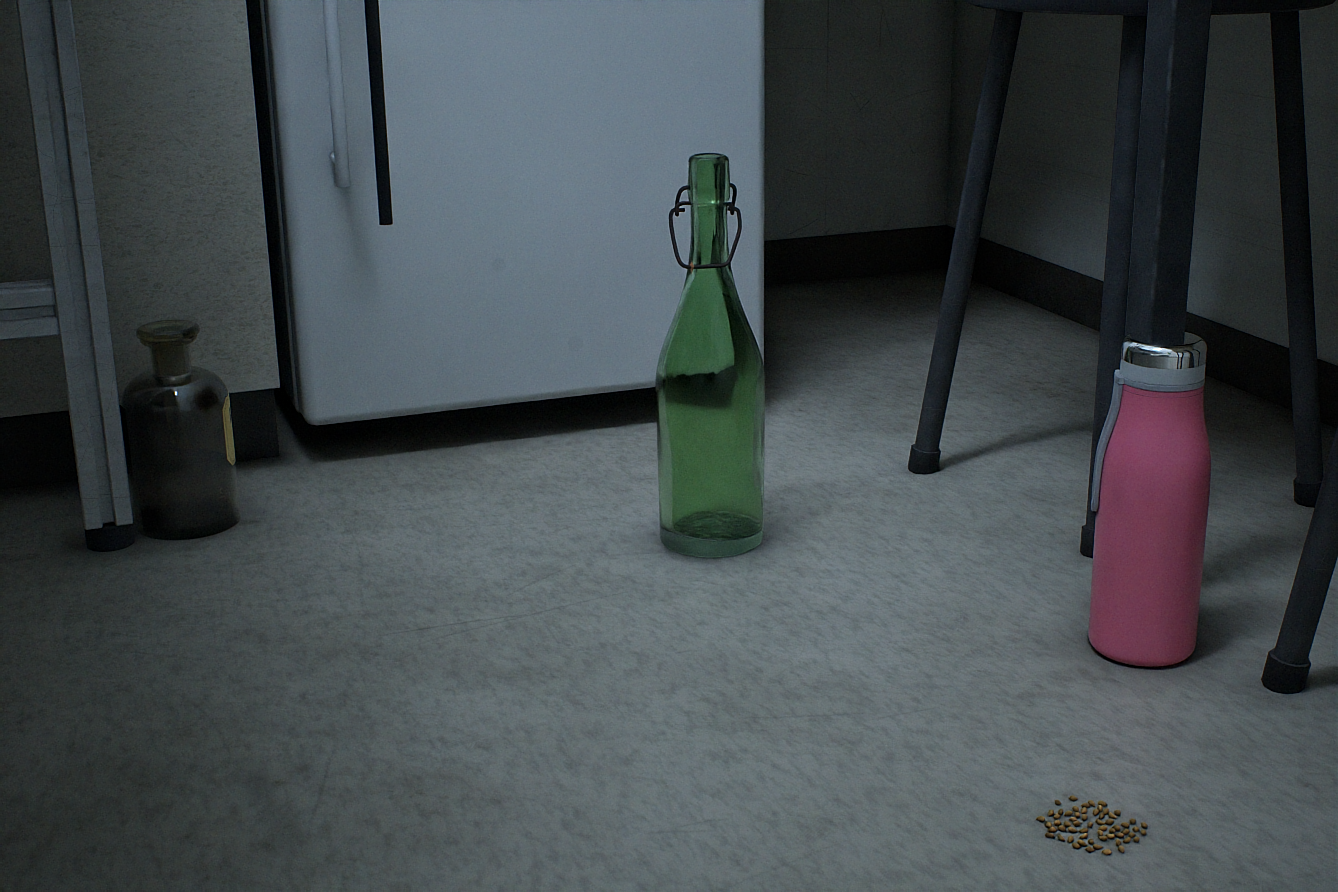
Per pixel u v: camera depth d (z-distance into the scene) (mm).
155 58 1404
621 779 1009
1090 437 1613
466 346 1573
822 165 2225
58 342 1444
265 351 1506
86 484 1351
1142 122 1132
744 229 1632
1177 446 1091
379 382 1555
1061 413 1687
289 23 1437
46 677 1153
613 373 1630
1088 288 1999
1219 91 1735
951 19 2226
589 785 1003
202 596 1282
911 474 1520
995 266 2196
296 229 1491
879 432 1638
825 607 1244
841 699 1104
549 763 1029
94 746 1059
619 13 1530
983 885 897
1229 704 1088
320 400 1541
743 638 1195
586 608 1249
